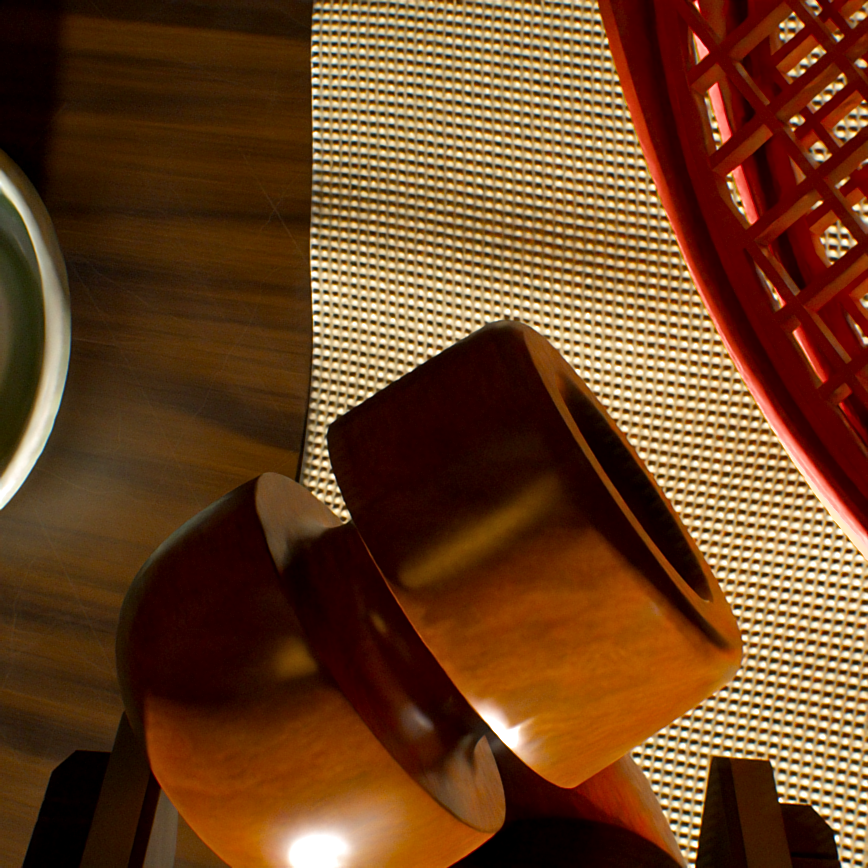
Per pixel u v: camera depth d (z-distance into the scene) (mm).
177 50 491
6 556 507
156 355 490
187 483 484
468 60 455
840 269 339
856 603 409
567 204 442
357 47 467
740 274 347
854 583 410
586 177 441
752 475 420
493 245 449
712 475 425
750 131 350
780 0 351
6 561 507
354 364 464
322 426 467
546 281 442
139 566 489
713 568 423
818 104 418
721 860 270
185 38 491
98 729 492
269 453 474
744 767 280
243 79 482
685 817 424
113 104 499
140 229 494
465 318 451
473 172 453
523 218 447
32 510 504
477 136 453
